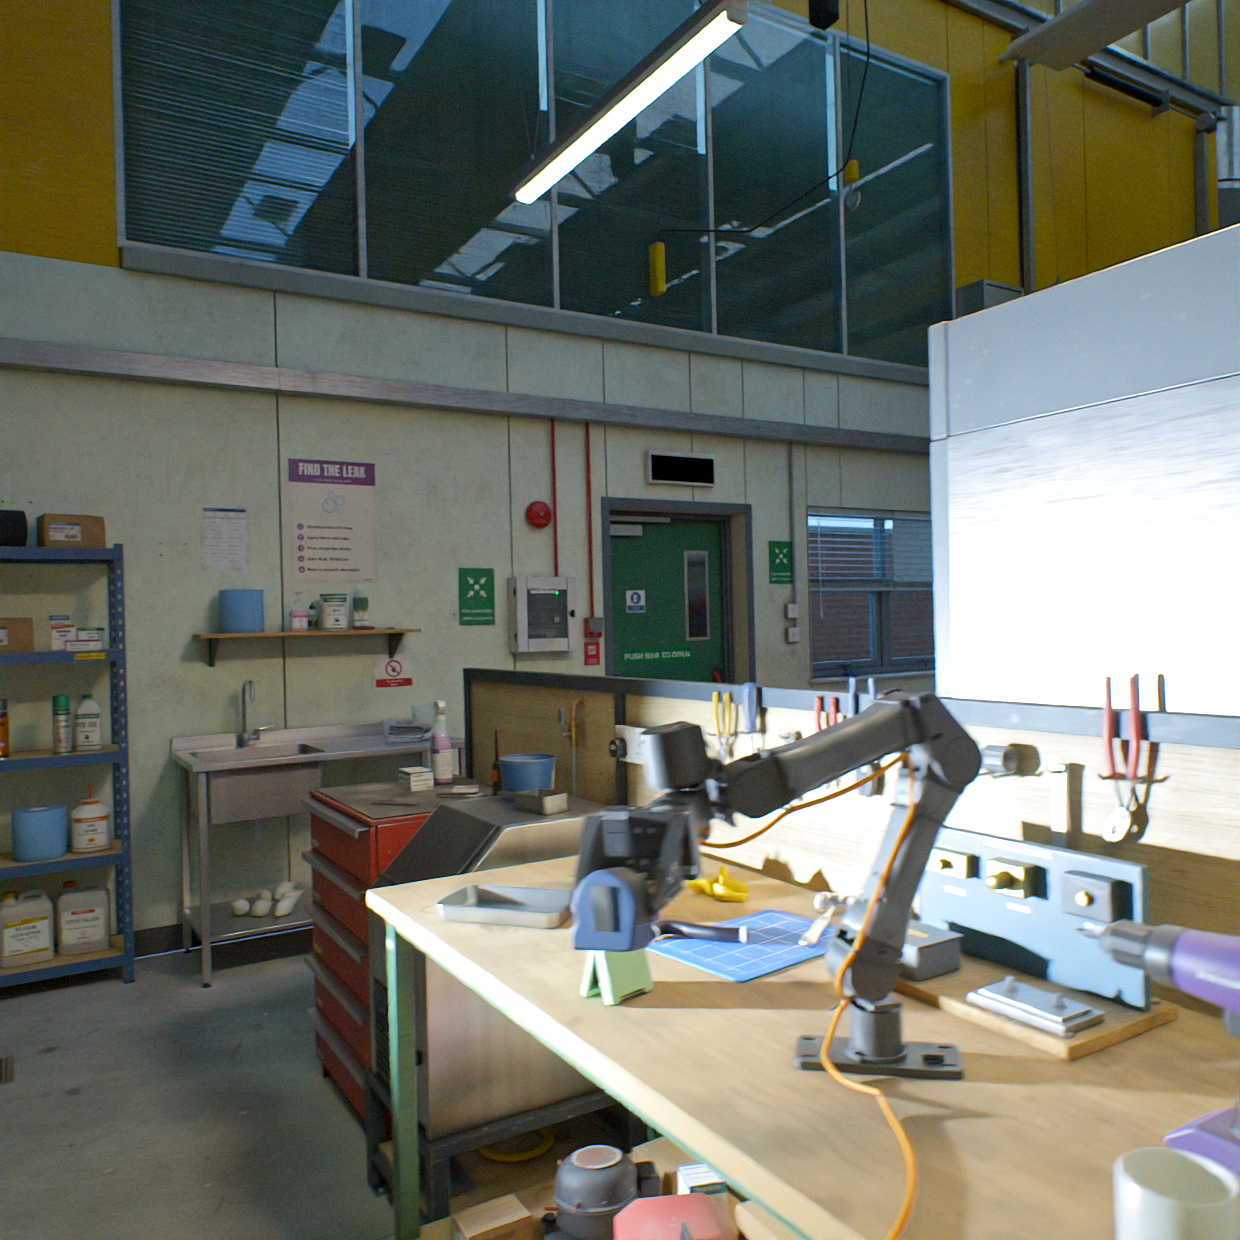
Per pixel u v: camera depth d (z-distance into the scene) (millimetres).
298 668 4800
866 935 1156
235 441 4663
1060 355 1512
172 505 4519
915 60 7069
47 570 4260
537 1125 2294
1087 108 8118
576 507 5605
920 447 6909
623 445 5771
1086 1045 1178
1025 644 1573
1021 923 1405
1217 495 1318
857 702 1857
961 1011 1298
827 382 6602
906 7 7037
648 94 3424
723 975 1469
